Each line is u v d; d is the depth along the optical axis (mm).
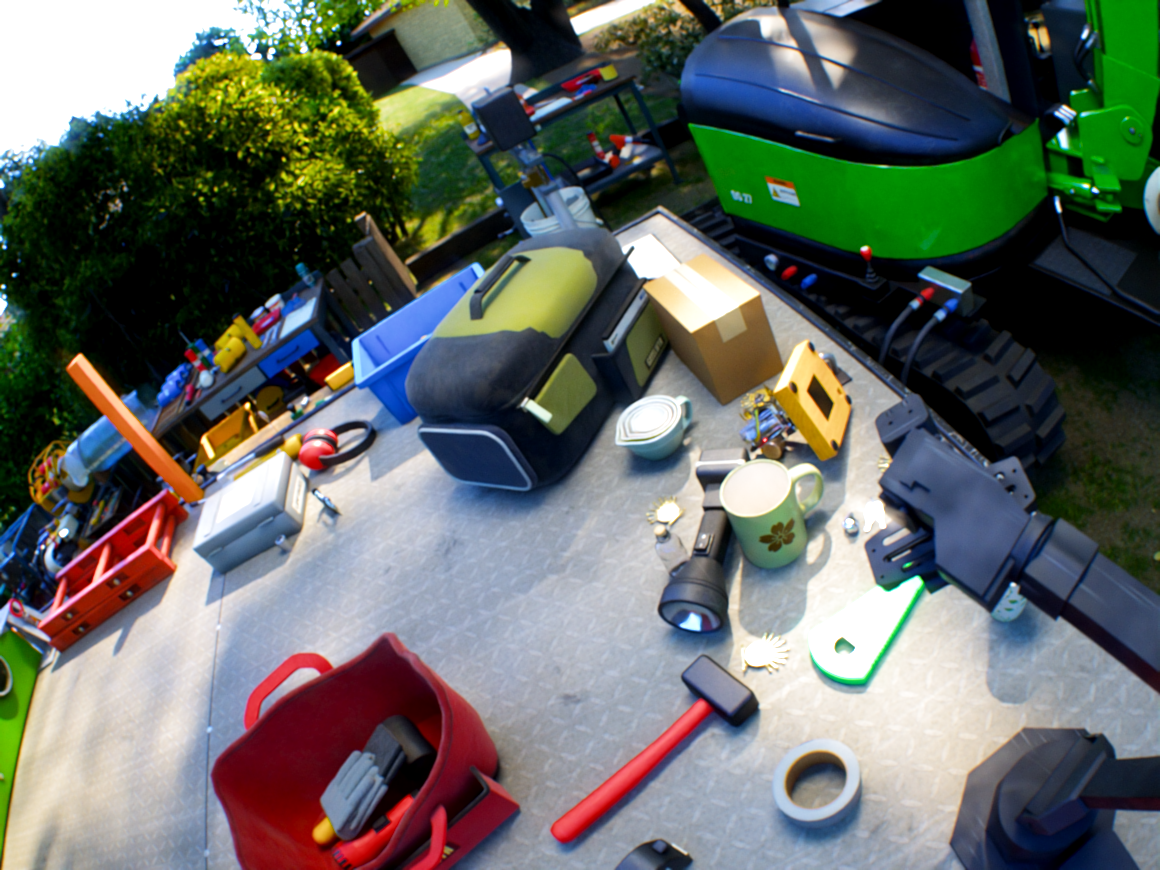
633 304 1299
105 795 1164
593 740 853
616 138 4457
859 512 913
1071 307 2106
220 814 1005
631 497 1149
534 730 904
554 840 763
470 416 1157
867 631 765
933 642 721
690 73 1956
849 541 888
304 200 5066
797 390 930
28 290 5113
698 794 732
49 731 1466
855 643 763
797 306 1285
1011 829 451
